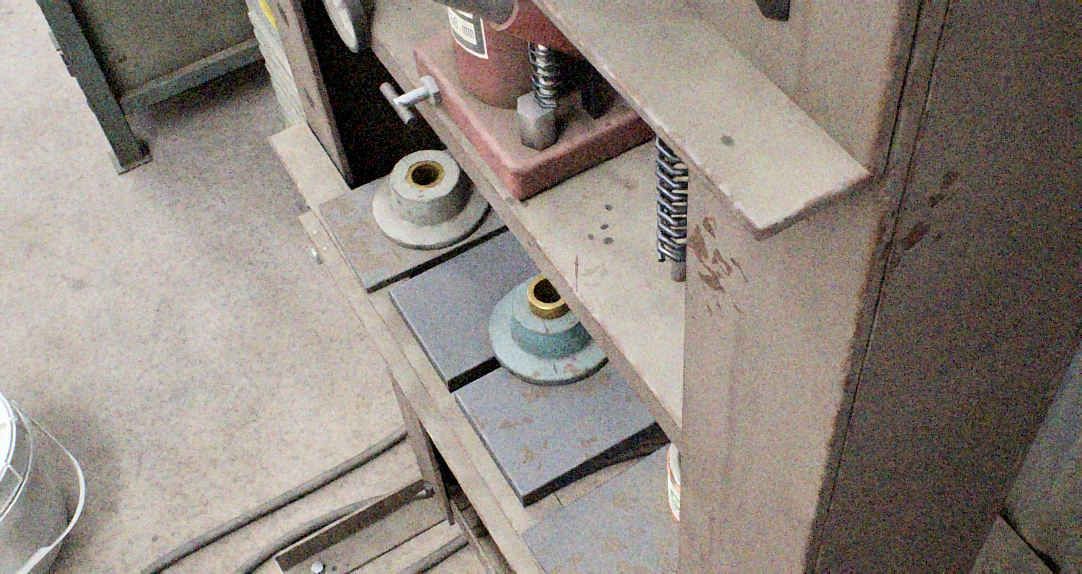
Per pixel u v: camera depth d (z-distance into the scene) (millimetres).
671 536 965
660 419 709
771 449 531
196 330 2220
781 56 359
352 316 2213
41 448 2088
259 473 2025
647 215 781
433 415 1216
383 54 915
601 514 981
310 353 2169
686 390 597
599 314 736
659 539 964
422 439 1690
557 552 964
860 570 617
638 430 1013
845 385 442
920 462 548
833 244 399
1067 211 438
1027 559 1508
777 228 339
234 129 2539
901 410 489
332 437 2057
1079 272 488
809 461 499
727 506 622
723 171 349
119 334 2228
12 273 2340
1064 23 344
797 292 439
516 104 801
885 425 491
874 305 407
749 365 510
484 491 1159
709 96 369
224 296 2264
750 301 479
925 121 341
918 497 583
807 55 346
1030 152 390
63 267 2339
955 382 500
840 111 344
